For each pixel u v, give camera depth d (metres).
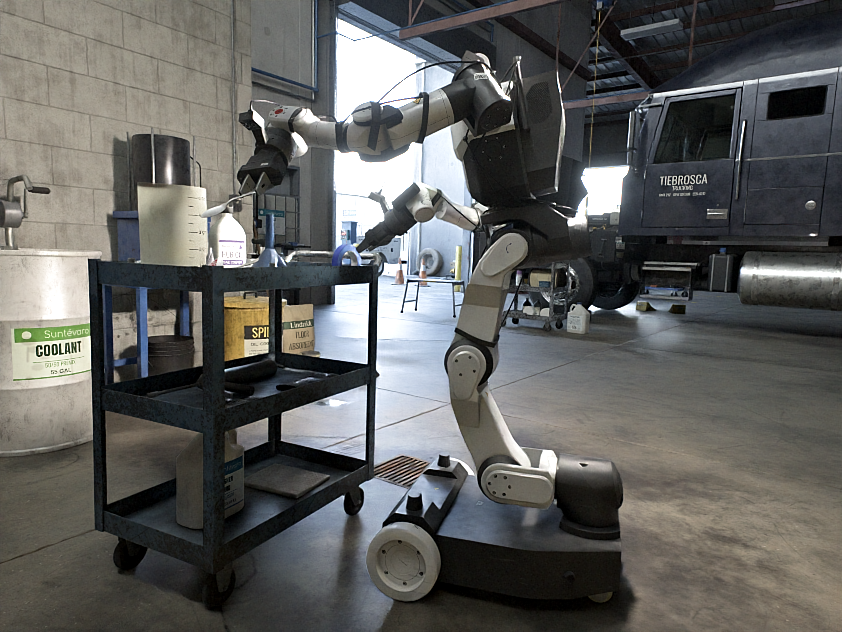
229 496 1.747
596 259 8.020
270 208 7.141
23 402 2.569
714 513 2.202
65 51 3.223
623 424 3.304
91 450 2.665
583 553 1.540
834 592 1.720
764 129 6.830
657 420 3.409
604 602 1.617
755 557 1.894
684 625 1.534
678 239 9.047
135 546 1.710
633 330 7.470
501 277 1.630
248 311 3.770
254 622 1.488
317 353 4.263
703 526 2.093
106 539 1.882
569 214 9.882
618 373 4.723
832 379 4.770
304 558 1.791
